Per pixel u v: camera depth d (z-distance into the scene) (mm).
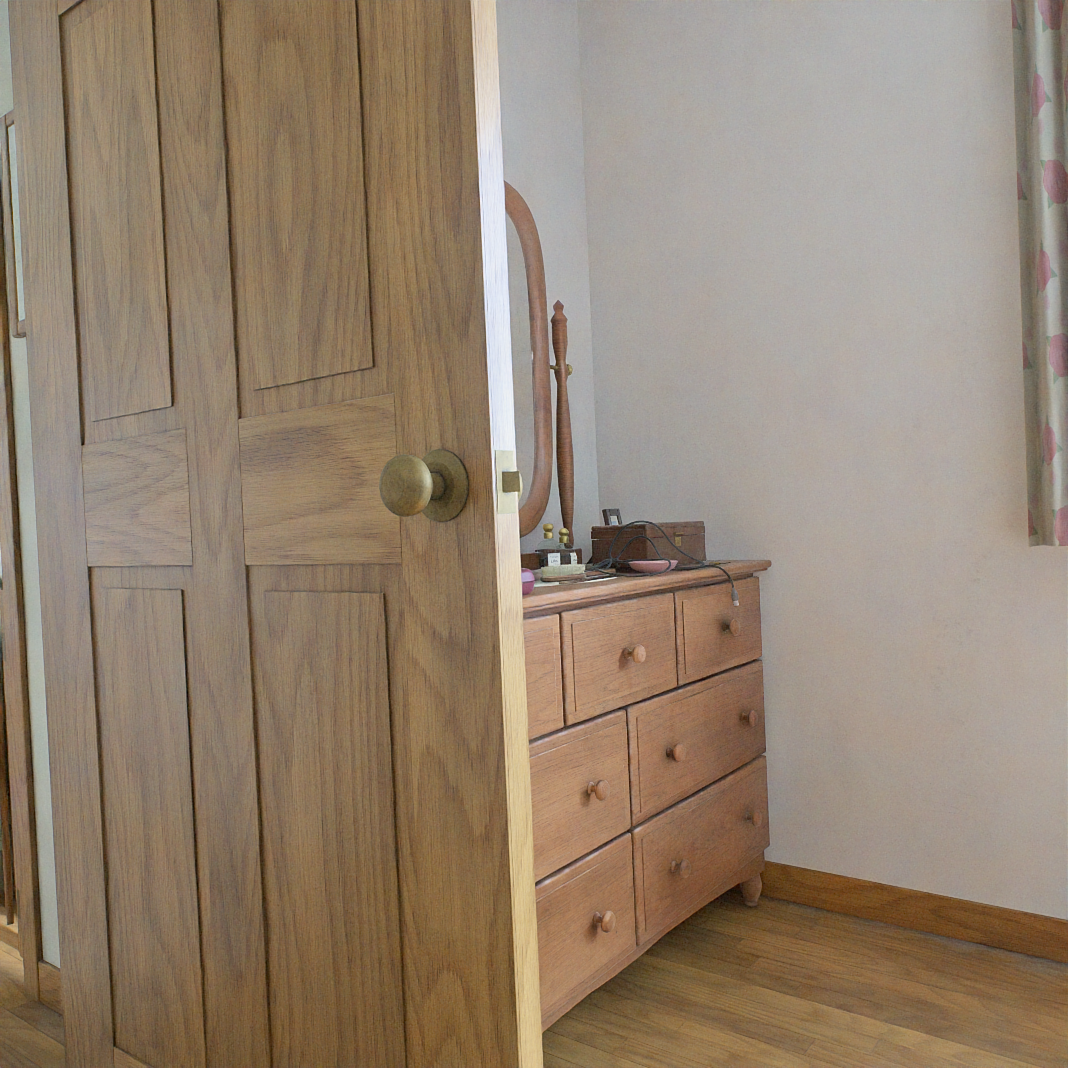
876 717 2023
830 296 2045
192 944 1108
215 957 1079
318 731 951
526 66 2228
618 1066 1539
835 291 2038
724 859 1926
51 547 1276
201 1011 1102
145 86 1092
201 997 1101
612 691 1598
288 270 950
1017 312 1825
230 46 997
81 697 1243
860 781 2050
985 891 1904
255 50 967
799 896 2134
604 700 1577
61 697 1277
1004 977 1770
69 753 1269
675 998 1747
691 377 2258
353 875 928
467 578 819
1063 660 1802
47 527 1281
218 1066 1091
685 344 2264
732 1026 1644
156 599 1124
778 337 2121
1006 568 1855
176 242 1073
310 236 927
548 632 1453
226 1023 1071
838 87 2016
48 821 1807
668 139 2268
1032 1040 1561
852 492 2034
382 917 905
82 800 1253
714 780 1906
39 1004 1831
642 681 1679
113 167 1142
